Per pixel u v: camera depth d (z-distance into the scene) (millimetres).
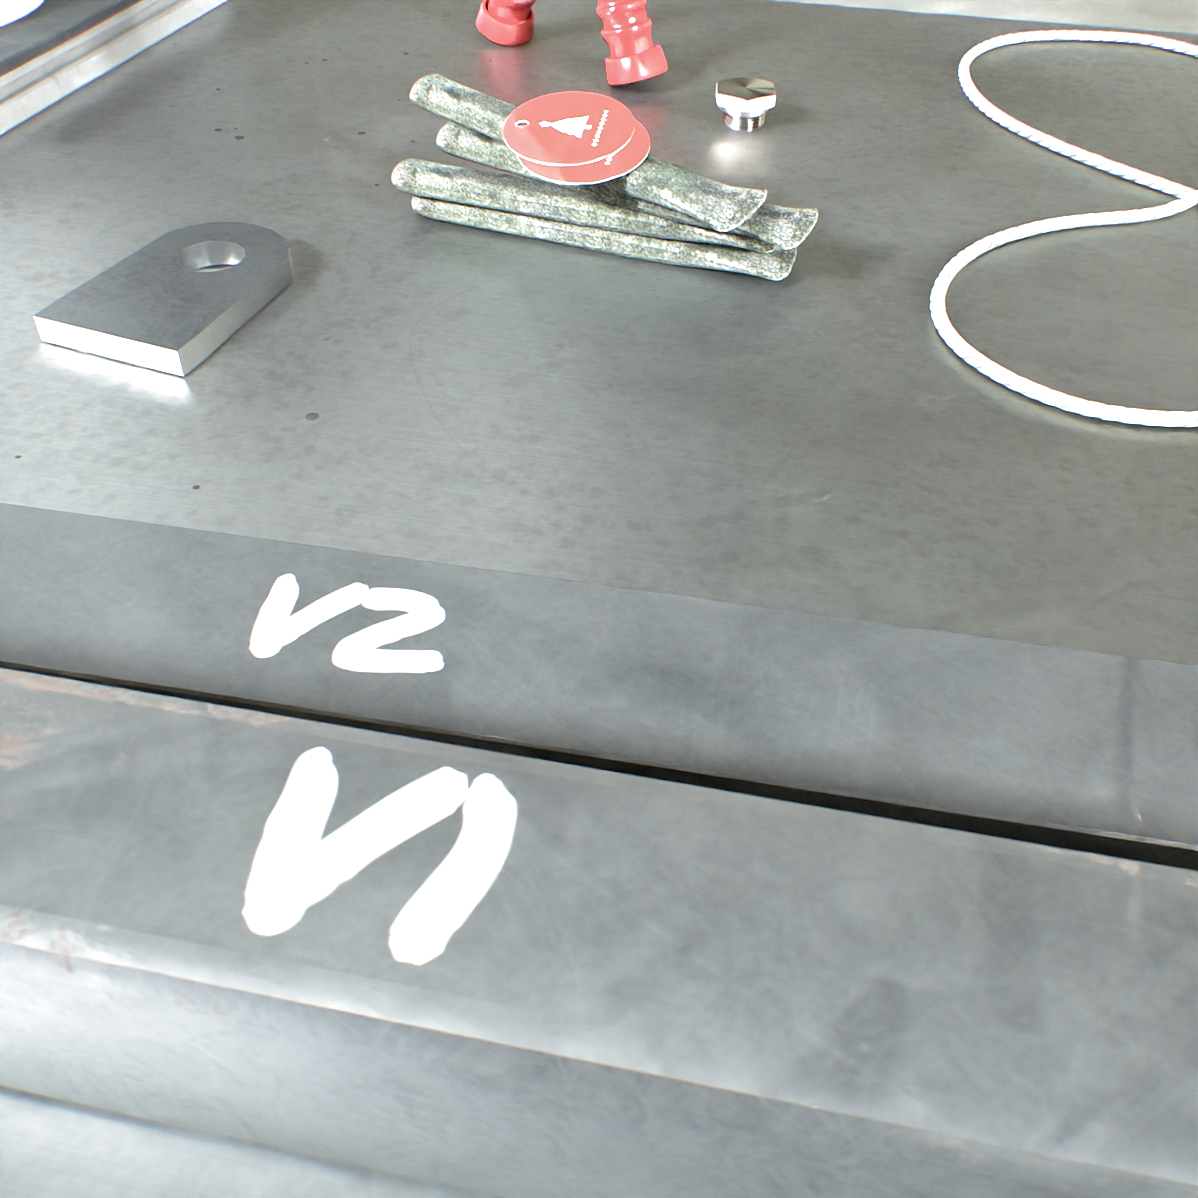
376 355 444
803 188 551
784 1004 193
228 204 531
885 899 208
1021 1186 181
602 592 338
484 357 444
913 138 593
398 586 338
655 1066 187
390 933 201
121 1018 206
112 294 452
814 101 626
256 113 605
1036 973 198
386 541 368
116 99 616
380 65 655
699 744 298
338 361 441
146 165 559
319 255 499
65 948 200
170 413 415
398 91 628
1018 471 398
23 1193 229
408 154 572
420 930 201
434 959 198
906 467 398
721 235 478
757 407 423
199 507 379
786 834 218
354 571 343
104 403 419
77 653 318
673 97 627
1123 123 610
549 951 199
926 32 704
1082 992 195
